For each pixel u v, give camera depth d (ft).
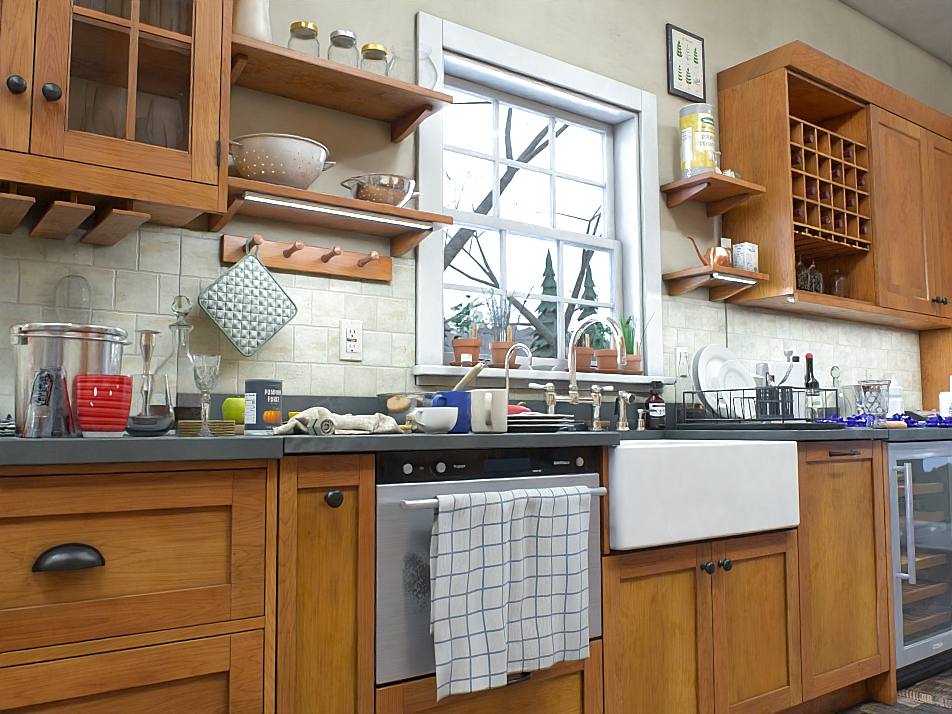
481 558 5.434
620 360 8.053
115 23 5.345
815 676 8.001
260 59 6.464
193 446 4.447
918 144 12.252
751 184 10.069
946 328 13.636
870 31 13.808
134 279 6.323
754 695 7.417
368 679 5.073
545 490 5.819
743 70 10.734
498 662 5.348
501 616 5.390
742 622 7.380
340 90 7.077
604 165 10.198
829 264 11.769
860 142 11.468
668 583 6.820
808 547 8.041
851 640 8.452
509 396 8.497
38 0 5.065
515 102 9.346
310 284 7.231
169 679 4.365
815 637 8.061
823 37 12.855
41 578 4.056
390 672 5.169
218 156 5.678
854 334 12.697
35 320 5.889
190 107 5.612
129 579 4.304
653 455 6.605
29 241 5.899
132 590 4.309
